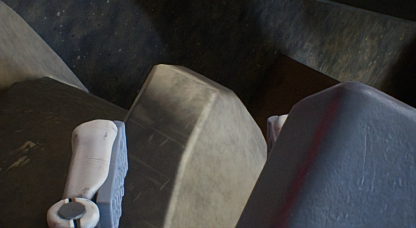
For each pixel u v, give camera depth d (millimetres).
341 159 116
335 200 115
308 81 2425
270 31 2386
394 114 118
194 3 2074
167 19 2023
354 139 116
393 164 117
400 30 3026
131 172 520
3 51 732
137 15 1936
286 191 117
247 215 131
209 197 531
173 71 556
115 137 271
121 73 1981
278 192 120
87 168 259
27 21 1696
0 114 679
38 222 598
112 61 1939
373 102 117
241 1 2219
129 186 515
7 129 660
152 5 1960
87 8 1807
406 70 3219
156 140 528
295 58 2555
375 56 2964
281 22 2409
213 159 536
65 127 662
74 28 1803
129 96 2040
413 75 3291
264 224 119
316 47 2622
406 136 117
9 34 750
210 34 2178
